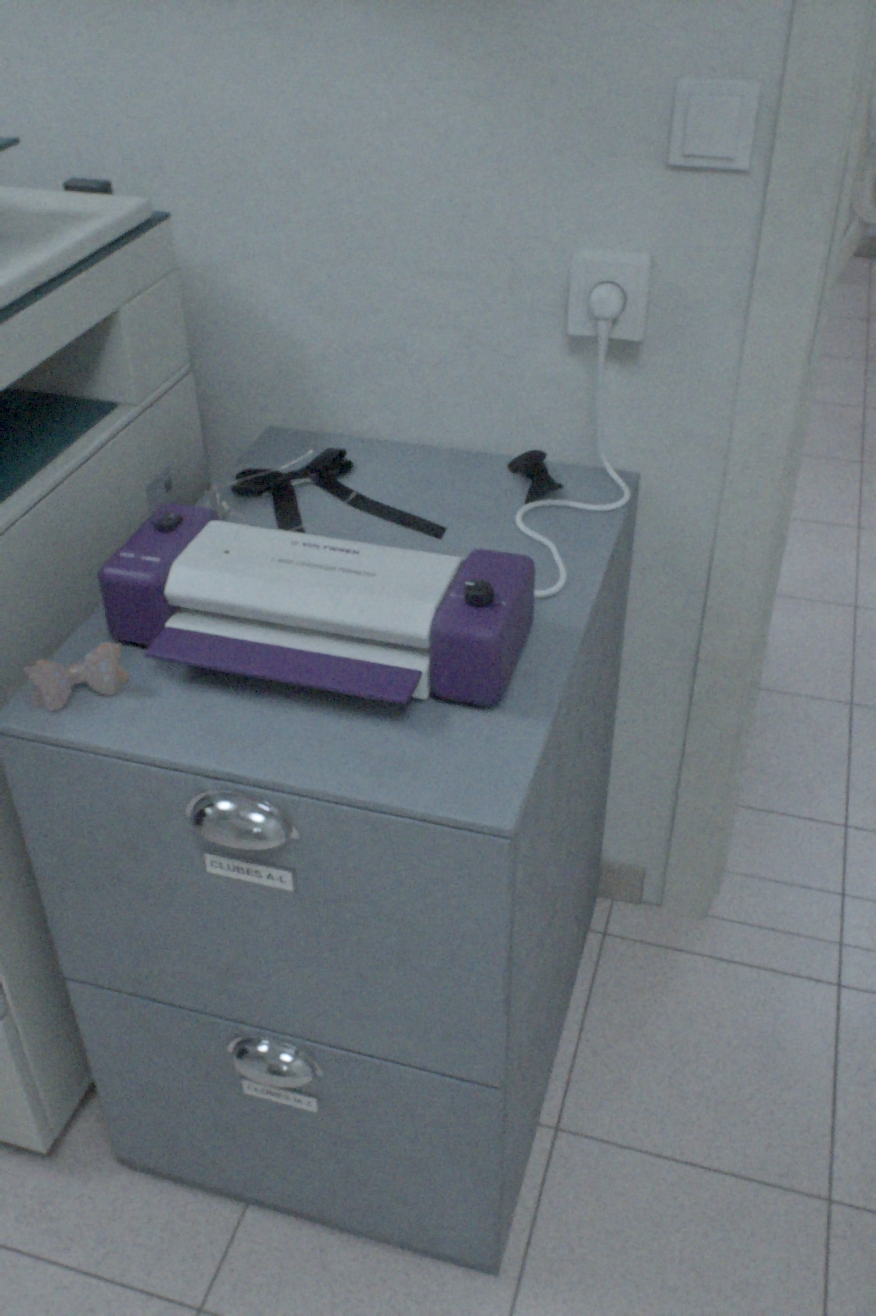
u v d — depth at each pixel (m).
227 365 1.522
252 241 1.417
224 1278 1.389
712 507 1.438
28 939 1.330
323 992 1.142
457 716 1.061
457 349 1.419
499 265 1.347
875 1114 1.550
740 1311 1.354
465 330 1.402
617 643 1.496
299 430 1.523
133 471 1.377
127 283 1.302
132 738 1.041
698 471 1.418
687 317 1.319
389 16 1.233
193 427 1.500
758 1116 1.549
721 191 1.236
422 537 1.308
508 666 1.060
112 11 1.312
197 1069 1.285
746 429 1.360
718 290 1.293
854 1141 1.520
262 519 1.343
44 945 1.365
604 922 1.811
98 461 1.302
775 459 1.370
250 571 1.090
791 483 1.443
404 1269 1.395
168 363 1.417
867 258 4.233
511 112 1.252
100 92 1.368
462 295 1.379
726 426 1.376
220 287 1.463
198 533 1.153
